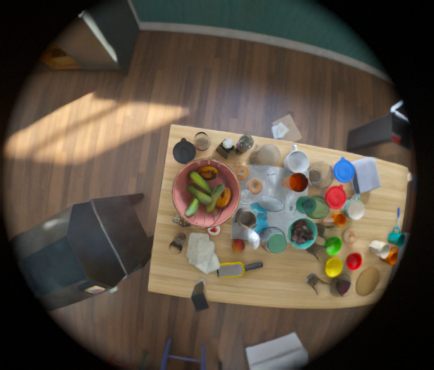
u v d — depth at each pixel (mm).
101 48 1377
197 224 752
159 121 1819
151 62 1837
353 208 931
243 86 1828
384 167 942
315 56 1839
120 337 1754
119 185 1801
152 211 1794
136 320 1761
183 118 1819
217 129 1816
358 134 1639
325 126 1816
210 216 859
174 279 927
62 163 1808
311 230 873
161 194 940
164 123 1818
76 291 751
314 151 945
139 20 1715
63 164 1808
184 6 1508
